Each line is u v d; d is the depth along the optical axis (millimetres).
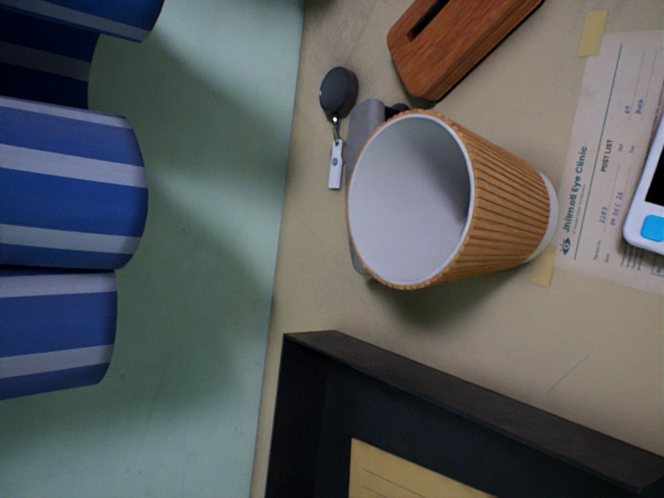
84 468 530
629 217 336
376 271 358
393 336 498
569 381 380
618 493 350
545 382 392
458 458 438
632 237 335
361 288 530
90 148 332
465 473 432
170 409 578
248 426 642
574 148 384
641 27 356
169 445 583
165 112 535
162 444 578
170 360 571
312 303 582
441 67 436
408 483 469
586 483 365
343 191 554
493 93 433
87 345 368
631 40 359
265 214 620
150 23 346
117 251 347
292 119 620
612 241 363
